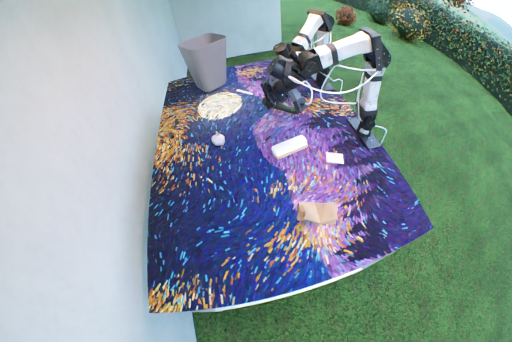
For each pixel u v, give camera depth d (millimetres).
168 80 2064
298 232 618
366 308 1084
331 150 810
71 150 547
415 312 965
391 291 1117
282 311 1165
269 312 1170
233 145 876
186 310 491
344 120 916
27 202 318
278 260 570
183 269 571
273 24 3246
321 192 697
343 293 1184
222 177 778
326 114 952
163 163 853
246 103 1059
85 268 475
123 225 787
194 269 570
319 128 895
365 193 673
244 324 1129
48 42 399
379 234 574
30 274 254
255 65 1342
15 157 294
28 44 302
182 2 2609
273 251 589
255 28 3250
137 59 1253
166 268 574
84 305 399
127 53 1088
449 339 704
